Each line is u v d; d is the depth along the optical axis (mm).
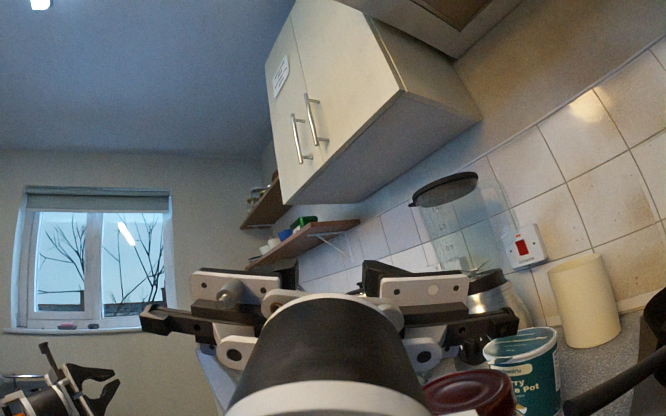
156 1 862
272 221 1860
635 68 341
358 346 62
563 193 486
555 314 470
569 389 235
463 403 110
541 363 221
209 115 1610
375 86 541
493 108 637
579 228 451
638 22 319
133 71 1130
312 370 51
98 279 1349
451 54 696
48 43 788
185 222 1737
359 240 1093
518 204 577
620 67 368
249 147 2063
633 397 145
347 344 62
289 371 52
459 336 107
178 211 1743
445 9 553
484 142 662
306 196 899
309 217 1166
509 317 105
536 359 224
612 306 310
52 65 889
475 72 677
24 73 837
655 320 226
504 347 271
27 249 1137
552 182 508
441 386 140
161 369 1239
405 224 887
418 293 116
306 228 997
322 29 739
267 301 98
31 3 600
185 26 1017
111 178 1570
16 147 1205
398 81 496
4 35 628
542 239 520
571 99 466
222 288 104
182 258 1622
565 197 482
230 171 2090
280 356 59
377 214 1013
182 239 1676
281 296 98
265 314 98
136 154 1736
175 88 1327
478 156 677
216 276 115
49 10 671
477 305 418
